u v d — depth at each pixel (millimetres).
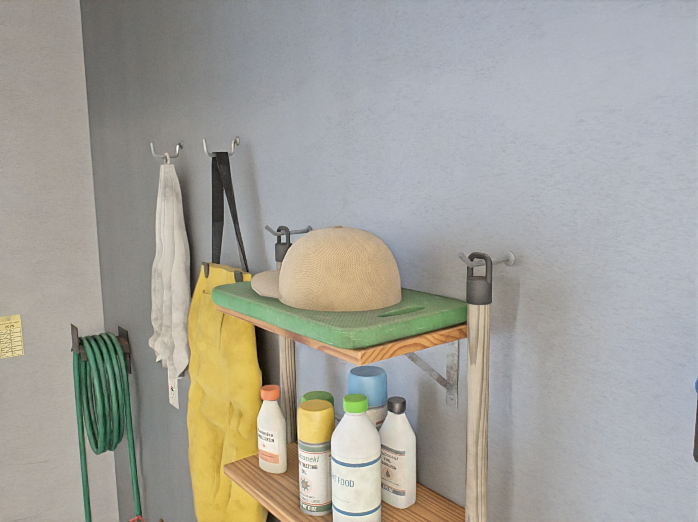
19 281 2290
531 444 900
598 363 803
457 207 963
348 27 1122
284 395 1287
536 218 853
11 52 2195
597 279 791
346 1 1119
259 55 1368
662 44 699
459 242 968
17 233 2269
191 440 1590
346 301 903
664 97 704
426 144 1001
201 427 1566
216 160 1471
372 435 930
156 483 2199
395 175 1066
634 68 727
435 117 980
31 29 2225
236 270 1435
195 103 1641
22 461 2363
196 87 1627
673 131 700
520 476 921
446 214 983
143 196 2008
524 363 894
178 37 1681
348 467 920
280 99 1321
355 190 1155
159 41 1782
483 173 917
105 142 2248
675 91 694
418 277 1048
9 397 2312
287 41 1278
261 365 1508
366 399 936
